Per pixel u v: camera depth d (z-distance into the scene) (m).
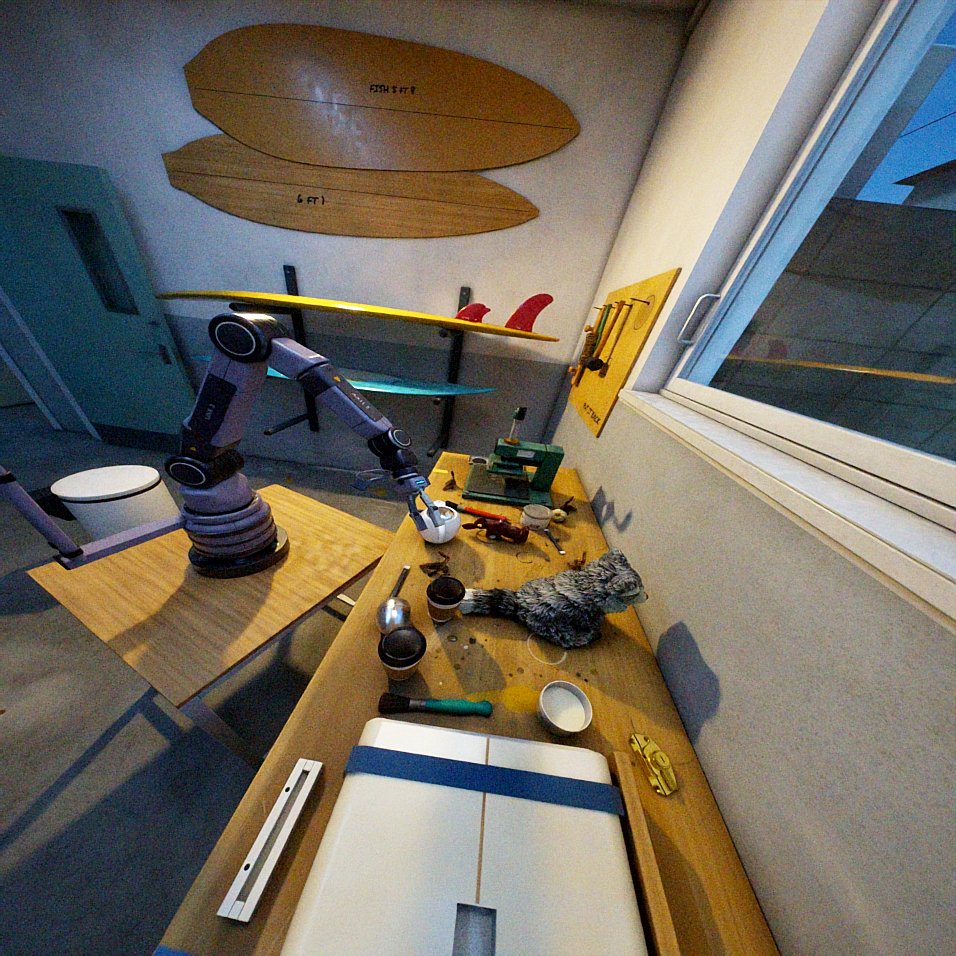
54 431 2.744
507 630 0.591
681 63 1.230
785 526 0.397
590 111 1.357
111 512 1.282
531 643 0.572
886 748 0.267
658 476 0.706
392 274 1.801
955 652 0.244
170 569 0.756
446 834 0.301
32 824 0.796
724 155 0.753
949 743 0.236
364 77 1.353
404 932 0.250
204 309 2.026
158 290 1.985
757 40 0.730
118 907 0.704
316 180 1.578
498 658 0.539
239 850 0.322
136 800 0.852
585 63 1.281
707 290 0.798
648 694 0.512
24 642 1.178
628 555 0.753
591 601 0.532
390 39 1.284
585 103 1.345
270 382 2.291
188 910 0.288
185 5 1.296
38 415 3.004
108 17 1.336
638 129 1.374
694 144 0.935
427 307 1.886
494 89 1.336
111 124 1.539
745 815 0.364
